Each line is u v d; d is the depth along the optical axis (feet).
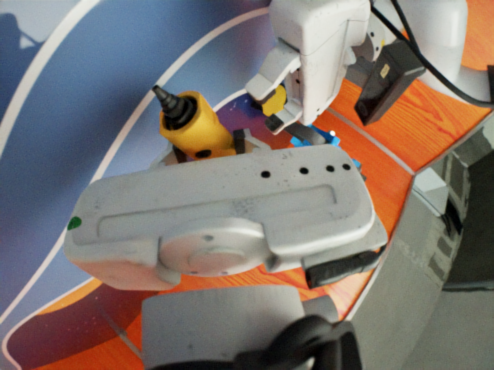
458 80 0.436
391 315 4.042
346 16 0.334
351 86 2.831
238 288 0.200
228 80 0.941
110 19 0.330
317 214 0.326
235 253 0.316
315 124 3.417
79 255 0.254
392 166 3.119
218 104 1.017
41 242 0.510
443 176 5.616
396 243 4.806
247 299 0.193
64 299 0.761
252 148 0.526
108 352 1.601
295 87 0.669
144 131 0.723
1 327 0.321
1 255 0.335
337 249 0.326
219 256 0.316
